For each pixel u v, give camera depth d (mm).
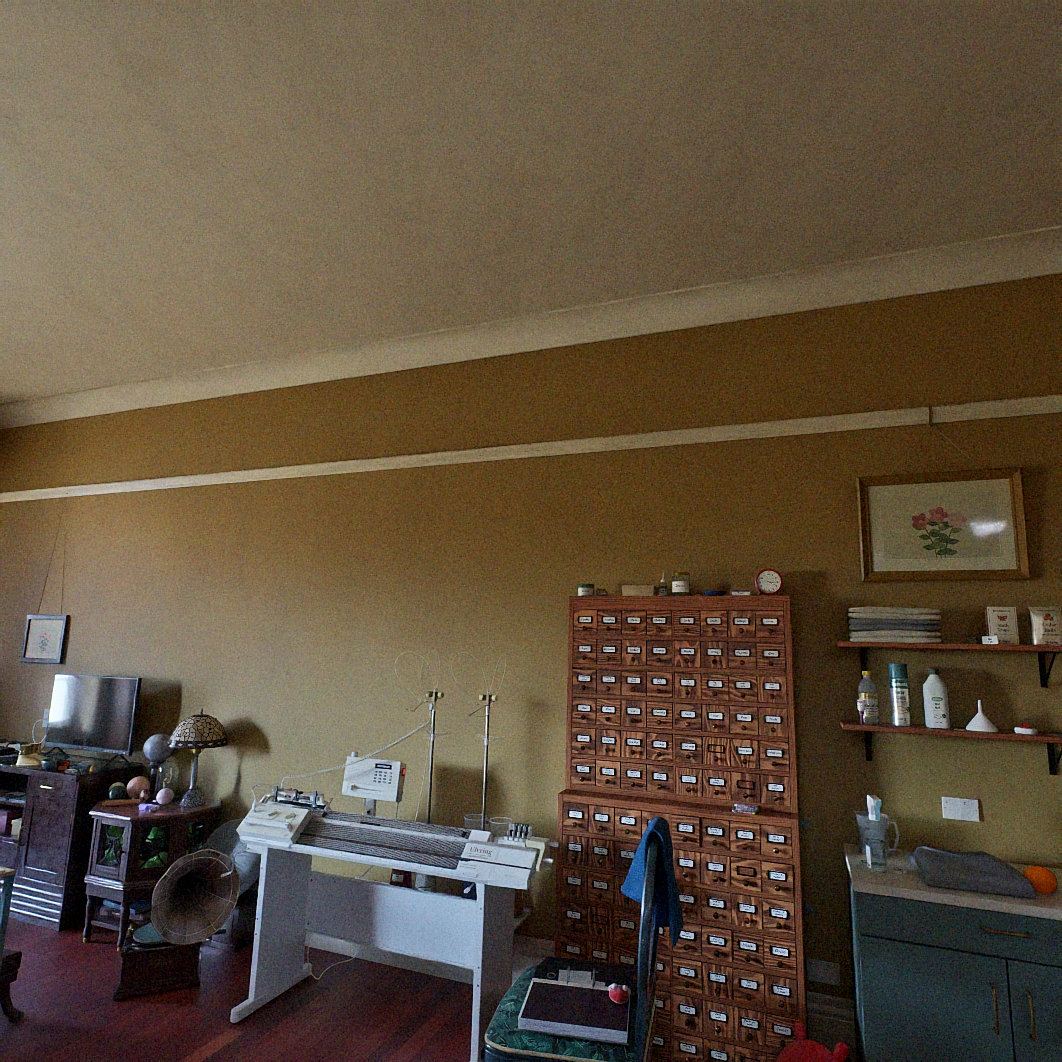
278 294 3261
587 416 3328
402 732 3403
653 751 2767
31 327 3683
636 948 2570
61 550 4598
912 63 1904
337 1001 2858
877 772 2616
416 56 1928
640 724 2805
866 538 2750
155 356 4013
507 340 3542
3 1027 2598
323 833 2812
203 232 2785
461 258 2917
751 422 3027
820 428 2905
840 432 2880
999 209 2505
